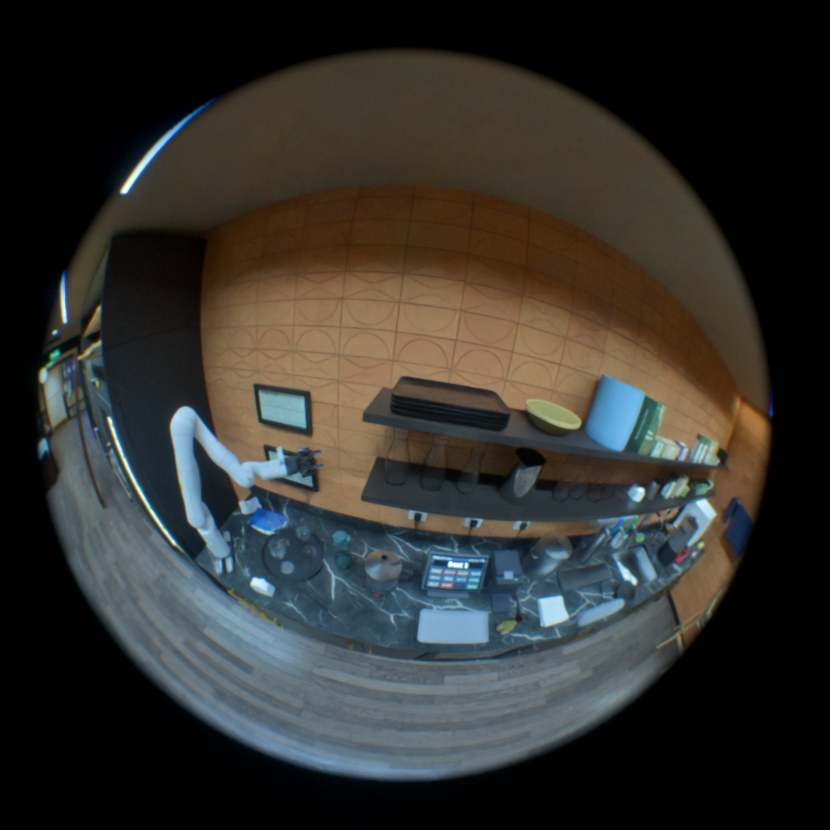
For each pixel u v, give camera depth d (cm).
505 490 73.6
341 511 110.6
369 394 82.3
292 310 72.9
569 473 84.3
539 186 33.2
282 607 61.5
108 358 28.5
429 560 81.1
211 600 91.6
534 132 12.8
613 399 52.2
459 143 24.9
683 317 41.5
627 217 23.1
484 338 69.0
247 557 78.0
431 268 62.3
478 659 77.6
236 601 102.7
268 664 64.8
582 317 59.3
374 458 93.3
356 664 85.3
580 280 54.1
